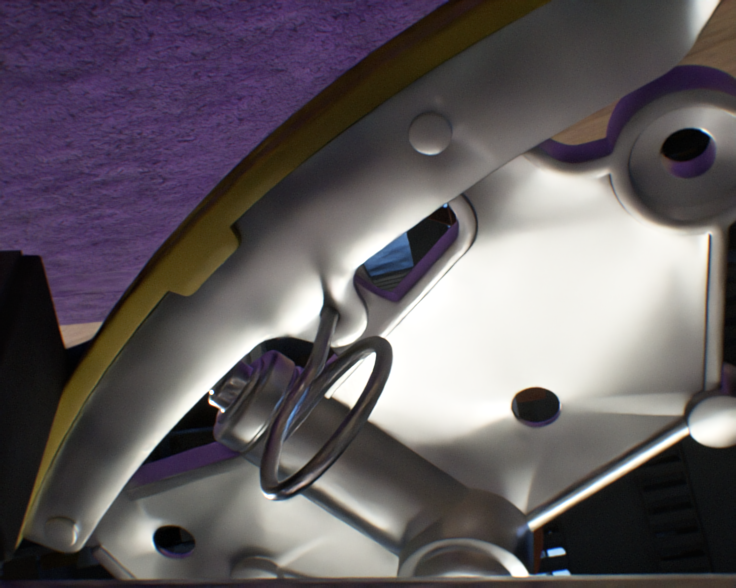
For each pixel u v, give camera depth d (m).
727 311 2.725
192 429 8.652
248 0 0.214
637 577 0.077
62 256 0.360
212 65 0.240
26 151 0.265
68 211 0.316
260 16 0.222
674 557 2.803
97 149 0.274
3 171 0.275
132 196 0.316
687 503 2.585
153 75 0.238
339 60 0.252
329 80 0.262
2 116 0.242
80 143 0.268
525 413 2.445
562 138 0.366
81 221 0.328
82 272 0.385
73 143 0.267
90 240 0.349
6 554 0.115
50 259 0.361
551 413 2.395
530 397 1.870
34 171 0.279
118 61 0.228
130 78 0.237
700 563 2.223
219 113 0.268
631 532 2.290
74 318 0.454
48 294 0.128
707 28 0.295
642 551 2.277
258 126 0.282
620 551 2.304
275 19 0.224
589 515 2.344
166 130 0.271
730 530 2.173
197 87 0.250
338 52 0.247
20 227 0.321
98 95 0.242
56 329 0.131
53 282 0.390
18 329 0.118
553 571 2.400
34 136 0.257
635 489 2.293
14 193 0.292
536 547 1.887
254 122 0.279
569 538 2.370
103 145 0.272
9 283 0.122
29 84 0.229
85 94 0.240
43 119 0.249
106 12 0.206
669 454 2.251
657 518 2.274
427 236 2.578
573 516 2.365
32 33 0.208
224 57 0.237
